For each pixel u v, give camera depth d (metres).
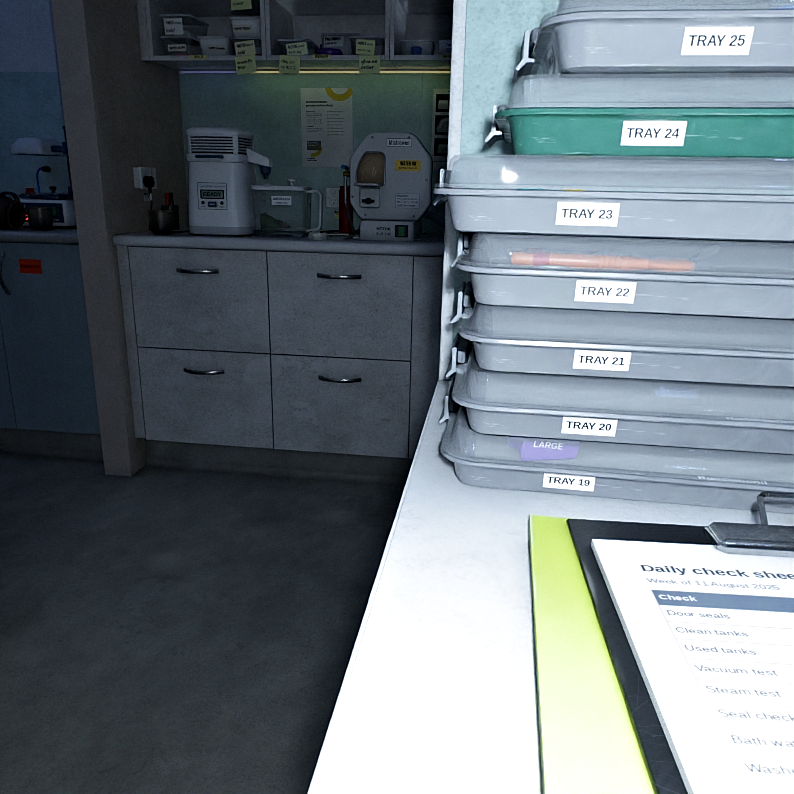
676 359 0.373
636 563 0.302
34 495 2.413
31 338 2.542
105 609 1.780
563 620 0.273
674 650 0.245
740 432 0.380
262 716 1.433
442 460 0.470
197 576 1.937
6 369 2.594
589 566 0.307
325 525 2.243
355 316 2.344
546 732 0.217
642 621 0.262
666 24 0.316
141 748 1.346
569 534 0.341
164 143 2.691
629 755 0.208
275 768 1.307
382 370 2.386
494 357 0.388
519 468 0.407
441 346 0.658
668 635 0.254
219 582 1.910
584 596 0.289
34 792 1.245
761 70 0.326
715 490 0.399
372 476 2.578
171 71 2.713
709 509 0.405
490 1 0.562
